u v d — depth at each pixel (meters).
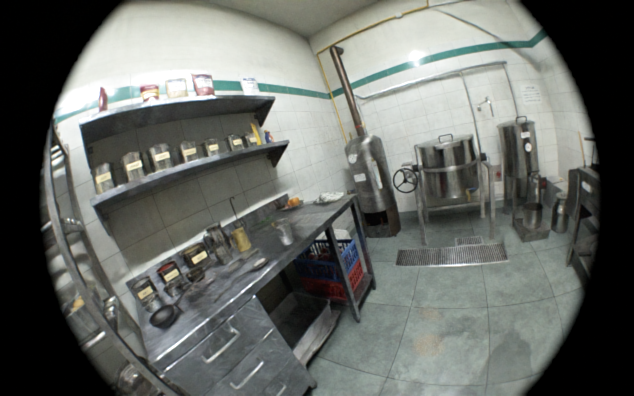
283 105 1.779
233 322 0.513
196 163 0.843
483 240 1.484
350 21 1.943
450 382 0.568
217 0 1.054
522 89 1.194
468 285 1.123
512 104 1.356
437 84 1.784
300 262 1.378
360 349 1.007
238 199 1.300
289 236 0.833
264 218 1.436
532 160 1.095
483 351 0.622
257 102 1.266
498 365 0.485
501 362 0.488
